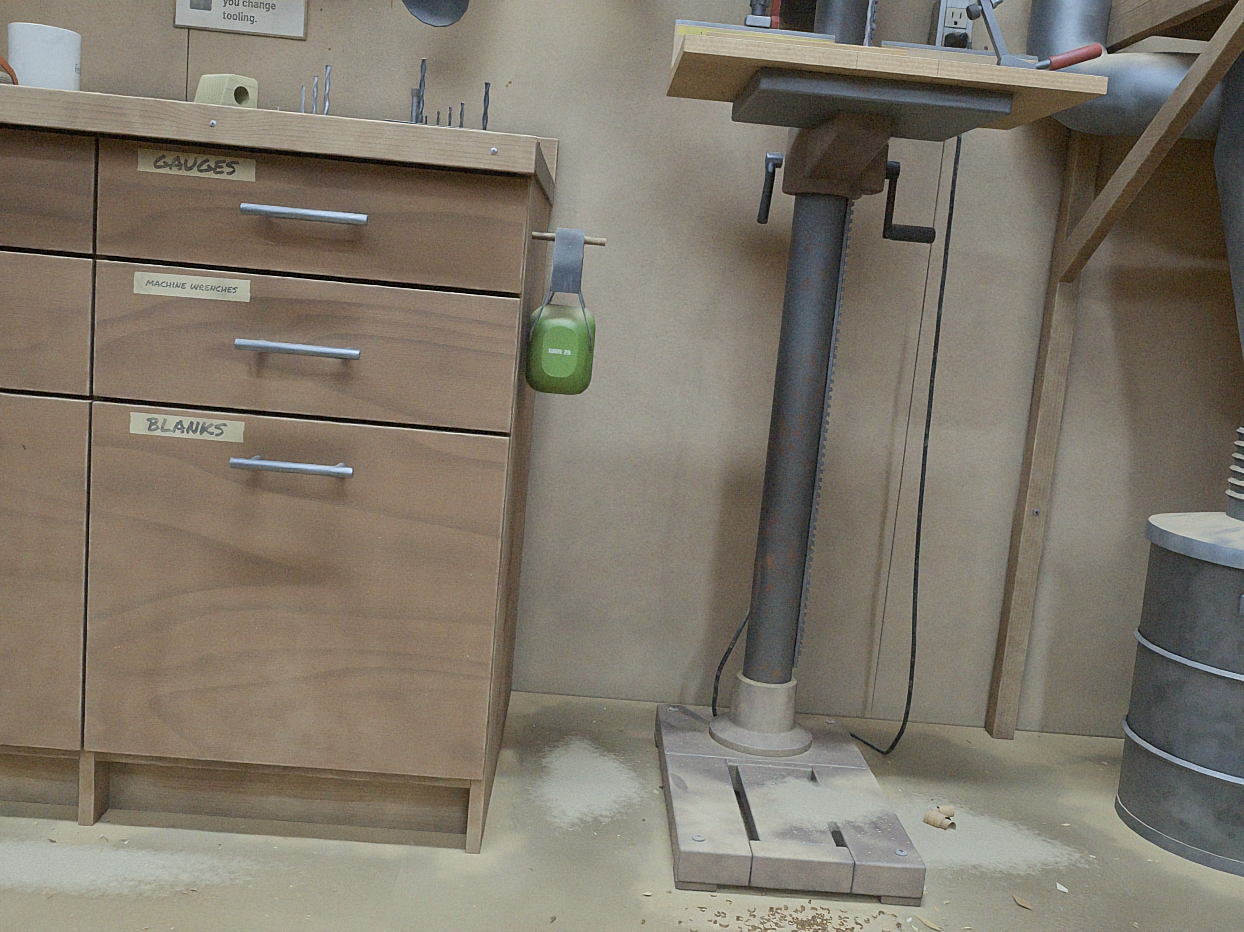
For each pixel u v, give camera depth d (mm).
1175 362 2047
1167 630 1701
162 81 1927
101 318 1369
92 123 1293
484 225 1366
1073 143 1955
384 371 1388
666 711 1913
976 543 2085
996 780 1900
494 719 1586
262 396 1388
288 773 1479
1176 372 2049
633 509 2058
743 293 2007
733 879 1455
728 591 2085
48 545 1407
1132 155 1732
